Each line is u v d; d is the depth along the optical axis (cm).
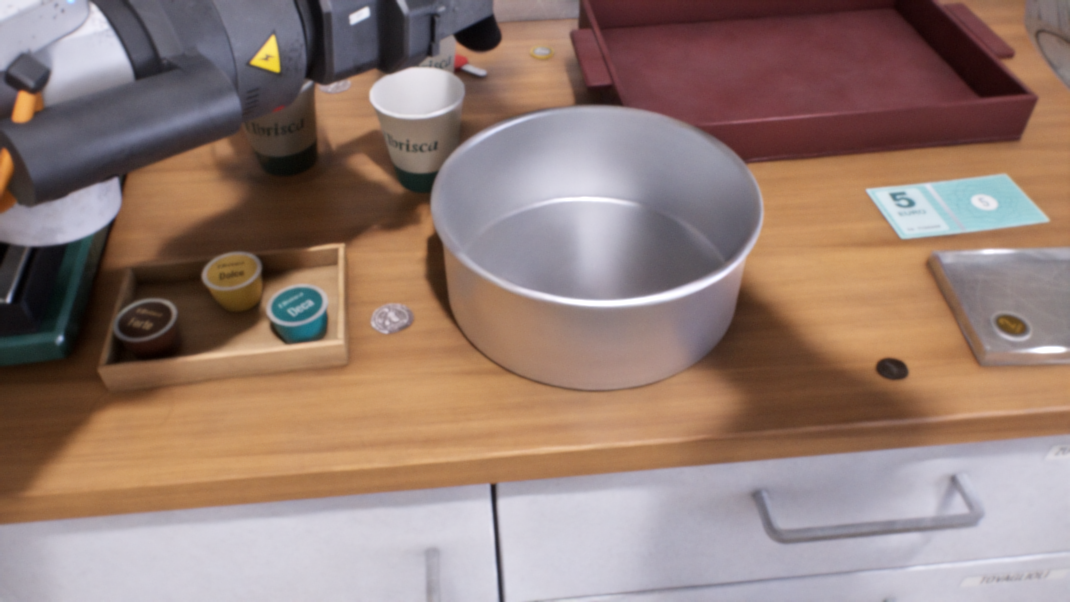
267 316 59.4
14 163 33.3
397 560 60.9
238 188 70.7
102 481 50.5
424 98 70.1
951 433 54.3
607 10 87.4
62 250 60.1
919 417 53.2
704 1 88.0
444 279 62.6
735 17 89.7
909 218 66.9
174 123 36.7
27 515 51.3
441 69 75.7
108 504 51.3
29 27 33.0
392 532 58.3
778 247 64.8
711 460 53.9
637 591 67.8
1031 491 62.4
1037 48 23.0
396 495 55.4
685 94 79.5
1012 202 68.2
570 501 57.8
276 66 42.6
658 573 65.6
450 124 65.9
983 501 62.8
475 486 55.6
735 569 66.3
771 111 77.3
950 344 57.5
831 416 53.3
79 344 58.4
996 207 67.8
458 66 83.6
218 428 53.2
